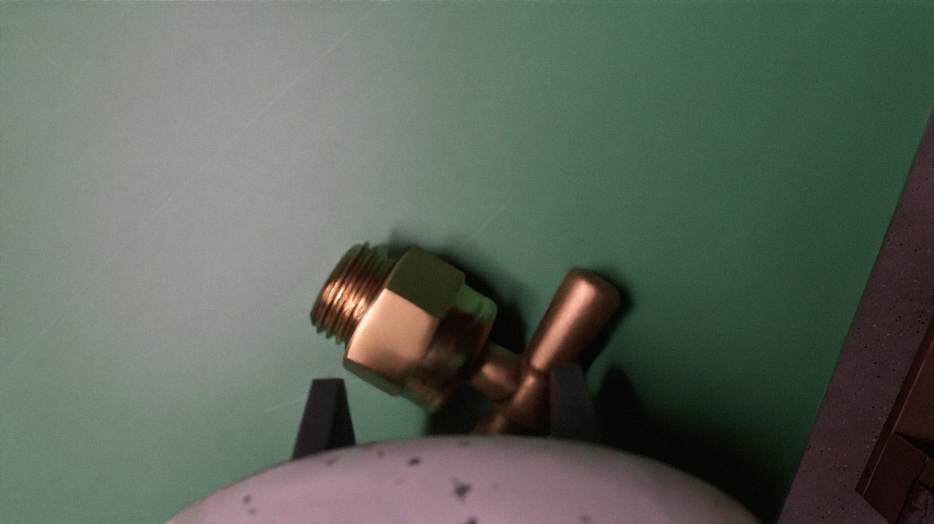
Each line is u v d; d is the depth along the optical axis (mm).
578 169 117
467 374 108
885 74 112
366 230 121
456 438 62
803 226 116
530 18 114
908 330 856
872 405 872
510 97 116
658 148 116
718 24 112
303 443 80
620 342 121
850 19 111
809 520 899
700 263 118
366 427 126
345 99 118
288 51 118
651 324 120
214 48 119
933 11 110
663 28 113
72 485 132
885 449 854
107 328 127
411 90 117
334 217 121
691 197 117
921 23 110
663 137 116
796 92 113
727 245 117
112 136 122
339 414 87
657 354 121
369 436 127
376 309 100
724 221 117
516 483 54
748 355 120
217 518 57
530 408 107
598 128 116
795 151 114
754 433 121
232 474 130
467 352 101
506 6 114
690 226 117
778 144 114
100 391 129
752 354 120
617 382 122
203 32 118
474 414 125
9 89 122
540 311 121
